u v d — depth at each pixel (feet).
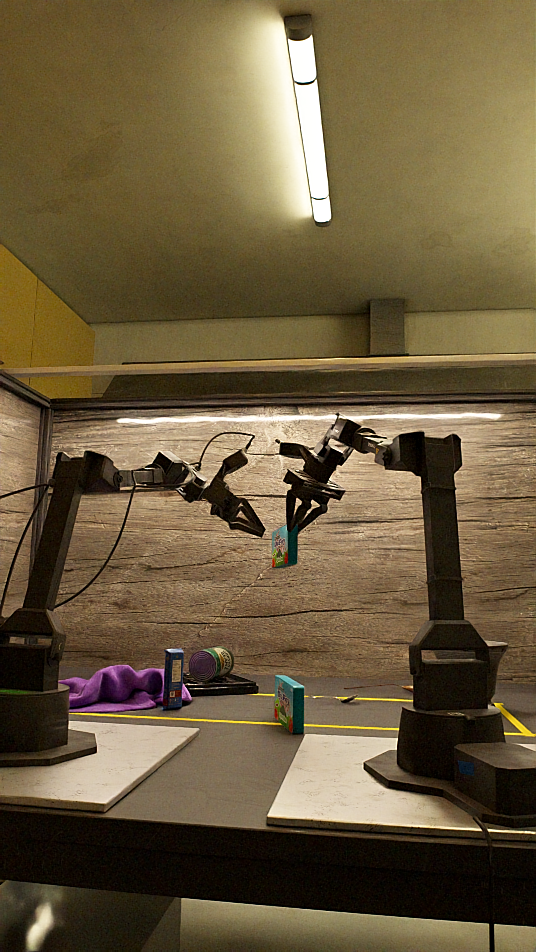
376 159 9.201
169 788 2.705
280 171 9.523
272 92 7.972
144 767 2.885
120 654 6.477
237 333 14.798
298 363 5.710
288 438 6.559
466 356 5.513
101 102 8.187
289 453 4.463
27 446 6.619
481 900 2.167
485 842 2.179
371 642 6.159
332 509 6.394
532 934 5.294
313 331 14.568
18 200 10.360
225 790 2.696
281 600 6.334
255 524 4.771
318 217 10.427
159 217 10.797
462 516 6.211
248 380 13.190
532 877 2.127
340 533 6.349
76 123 8.576
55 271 12.751
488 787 2.333
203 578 6.472
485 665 2.919
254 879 2.278
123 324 15.204
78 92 8.019
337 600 6.260
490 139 8.717
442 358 5.539
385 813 2.353
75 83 7.871
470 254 11.774
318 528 6.386
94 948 4.020
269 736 3.691
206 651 5.234
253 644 6.309
